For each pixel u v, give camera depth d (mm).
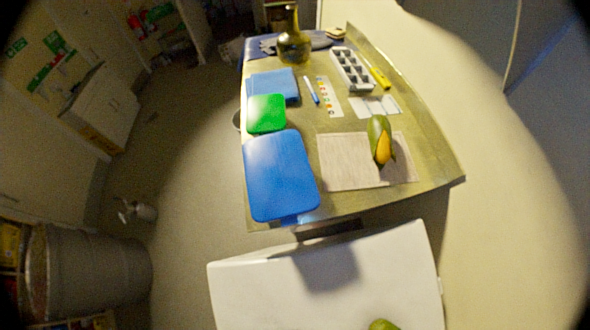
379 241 345
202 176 1339
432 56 321
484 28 157
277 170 306
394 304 279
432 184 359
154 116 1697
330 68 549
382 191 356
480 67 205
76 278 341
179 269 1000
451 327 288
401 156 389
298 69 545
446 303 338
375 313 274
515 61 104
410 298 280
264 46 604
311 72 536
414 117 453
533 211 135
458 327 261
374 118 376
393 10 379
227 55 1858
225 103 1707
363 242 347
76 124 857
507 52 135
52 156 622
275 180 298
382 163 352
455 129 320
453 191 352
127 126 1570
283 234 1147
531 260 122
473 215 286
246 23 2852
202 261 1043
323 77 522
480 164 262
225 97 1751
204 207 1224
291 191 289
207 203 1238
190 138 1517
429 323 244
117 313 720
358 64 545
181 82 1967
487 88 206
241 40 1852
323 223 1017
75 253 403
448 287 345
